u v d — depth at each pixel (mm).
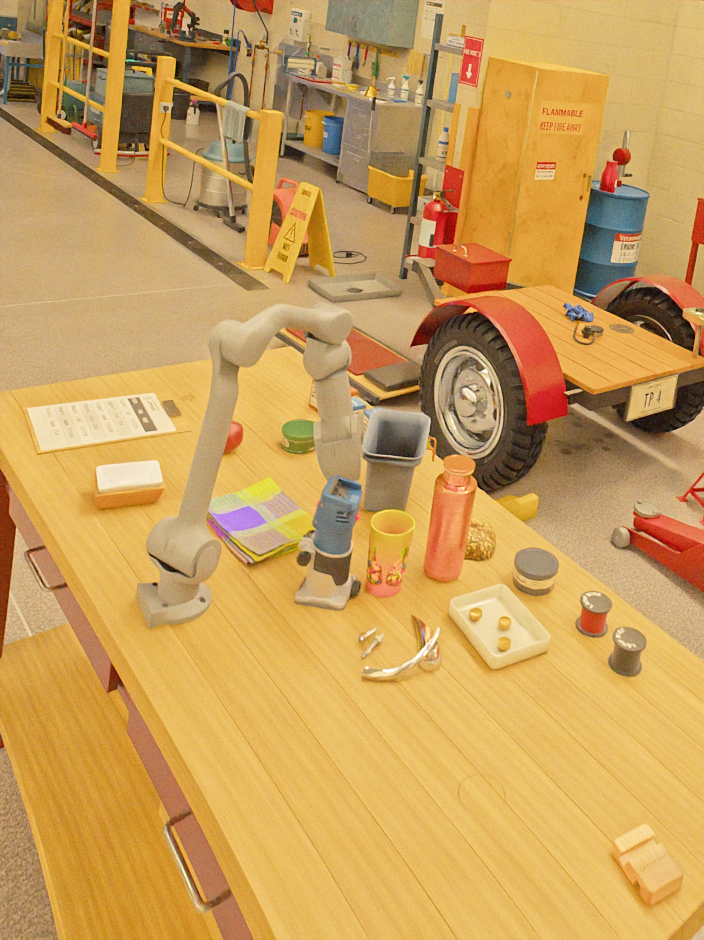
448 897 1135
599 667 1565
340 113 10043
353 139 8688
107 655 1592
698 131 6553
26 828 2083
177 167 8503
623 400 3680
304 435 2090
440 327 3844
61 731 2044
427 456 2171
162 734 1315
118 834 1843
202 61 12262
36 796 1902
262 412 2259
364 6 9120
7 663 2204
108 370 4241
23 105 10295
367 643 1531
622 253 6038
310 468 2039
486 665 1525
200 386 2345
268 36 11223
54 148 8476
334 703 1395
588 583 1789
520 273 5494
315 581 1601
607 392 3593
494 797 1279
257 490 1894
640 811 1296
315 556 1596
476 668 1515
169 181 7931
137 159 8566
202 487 1520
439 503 1698
